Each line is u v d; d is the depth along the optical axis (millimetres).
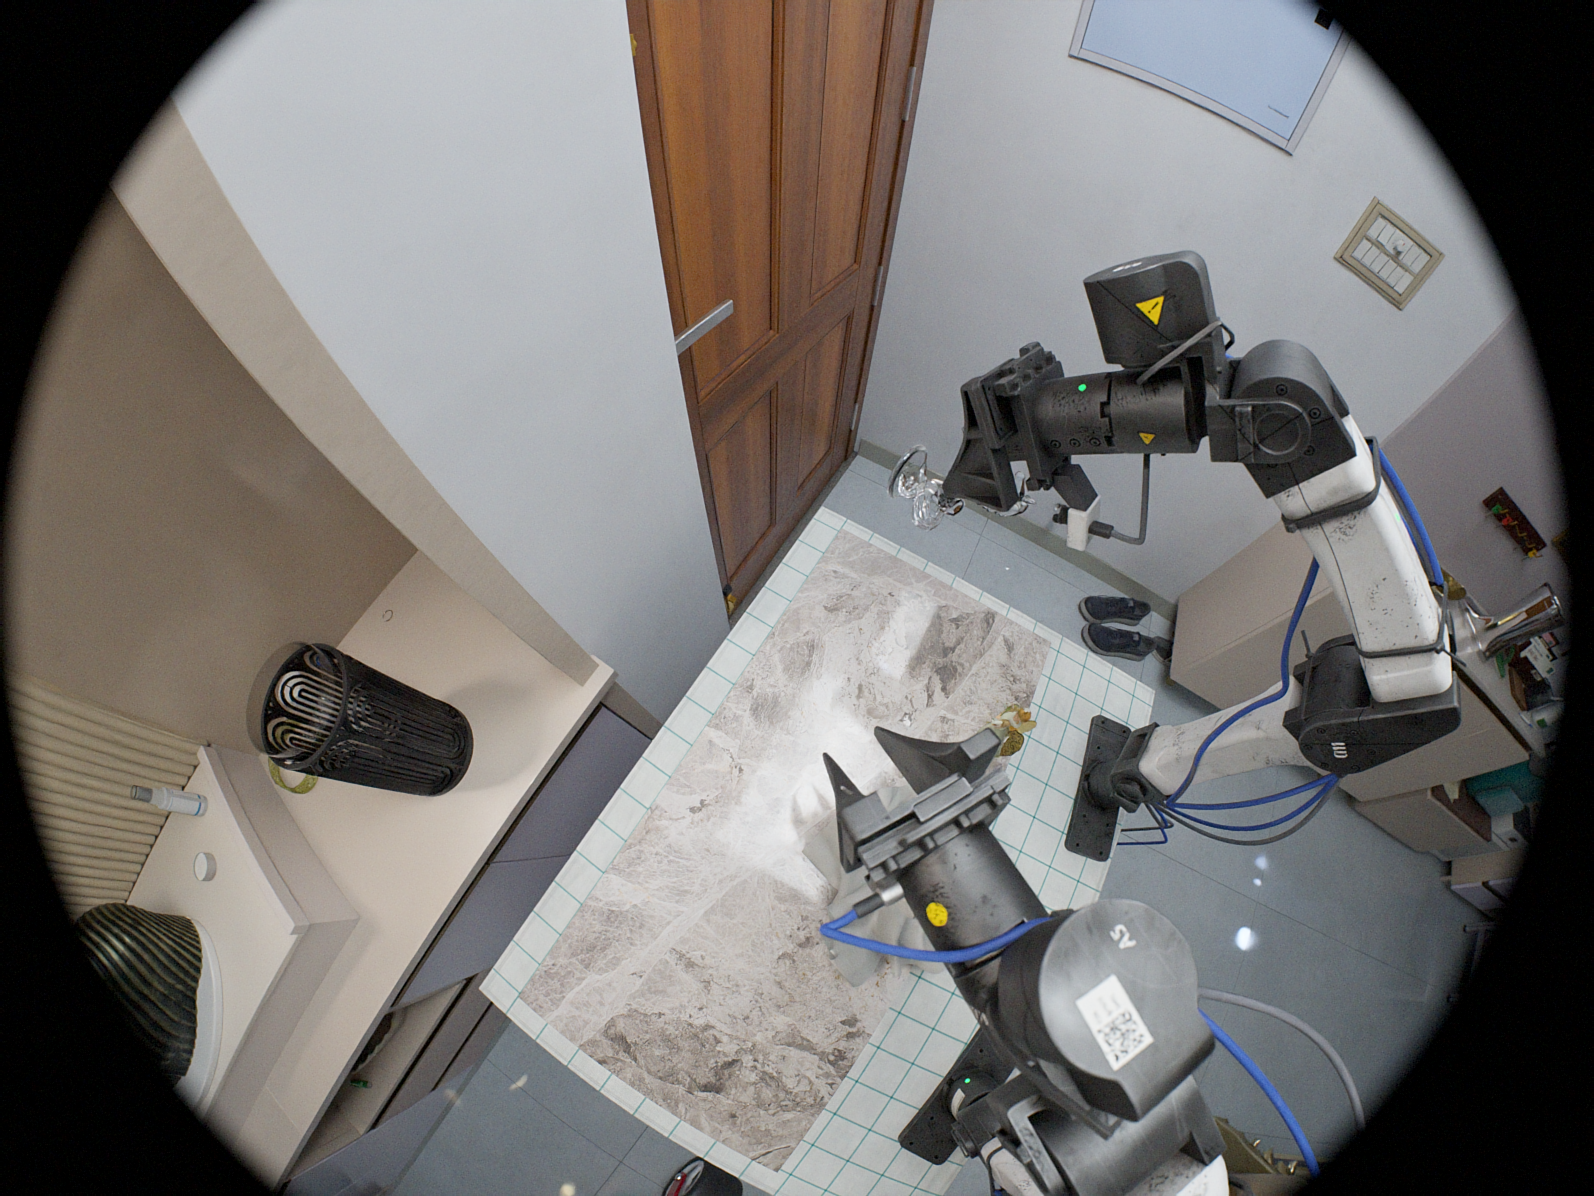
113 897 244
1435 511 642
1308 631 864
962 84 725
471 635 614
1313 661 256
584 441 411
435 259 207
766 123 530
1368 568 165
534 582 441
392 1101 473
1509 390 350
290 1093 271
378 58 110
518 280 265
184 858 323
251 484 386
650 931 468
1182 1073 77
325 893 400
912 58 683
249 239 108
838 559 710
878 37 577
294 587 491
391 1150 508
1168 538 1355
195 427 297
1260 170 518
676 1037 410
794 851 520
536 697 577
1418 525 153
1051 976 107
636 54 312
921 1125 354
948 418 1545
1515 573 501
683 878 500
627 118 250
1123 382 241
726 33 374
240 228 102
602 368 383
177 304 226
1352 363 638
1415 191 315
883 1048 410
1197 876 1142
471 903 534
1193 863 1164
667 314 417
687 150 457
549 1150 764
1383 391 615
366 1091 448
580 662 555
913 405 1585
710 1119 363
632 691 784
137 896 274
